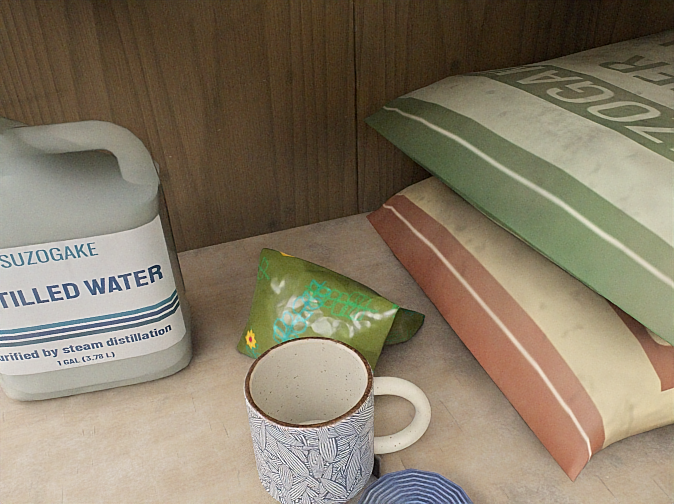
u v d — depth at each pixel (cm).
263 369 41.8
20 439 51.6
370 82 79.7
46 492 47.0
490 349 50.5
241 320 64.4
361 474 40.8
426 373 56.6
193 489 46.7
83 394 55.9
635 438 49.3
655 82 53.6
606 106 49.0
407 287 68.4
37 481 47.9
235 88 73.6
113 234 47.6
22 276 47.7
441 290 57.9
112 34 65.7
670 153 41.4
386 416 52.3
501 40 83.6
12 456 50.1
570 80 54.1
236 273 72.1
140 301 51.7
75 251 47.6
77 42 64.9
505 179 46.9
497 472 47.0
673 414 43.8
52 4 62.3
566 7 84.6
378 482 43.8
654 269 36.6
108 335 52.6
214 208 80.8
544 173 44.1
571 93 51.4
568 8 84.8
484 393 54.1
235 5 68.7
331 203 87.2
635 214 38.7
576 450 41.8
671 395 42.8
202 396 55.1
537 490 45.5
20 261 47.0
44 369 53.0
